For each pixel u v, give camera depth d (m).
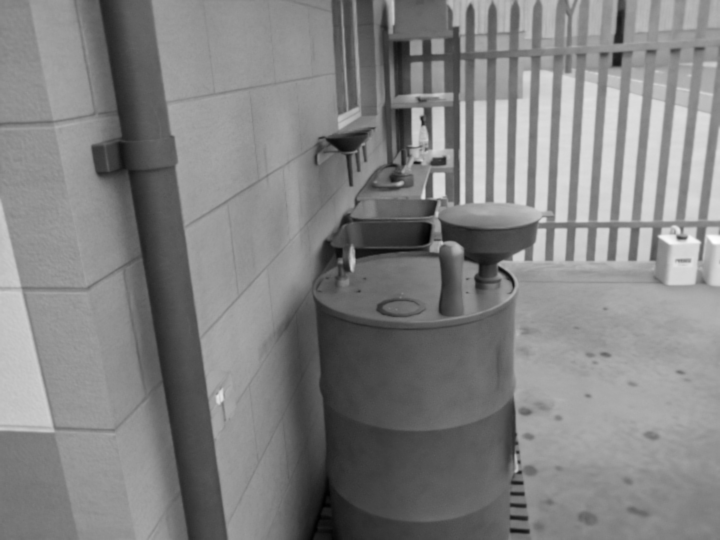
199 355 1.041
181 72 1.175
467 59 4.530
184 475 1.087
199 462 1.078
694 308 4.091
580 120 4.581
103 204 0.924
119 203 0.966
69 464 0.990
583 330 3.860
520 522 2.118
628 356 3.514
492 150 4.743
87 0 0.885
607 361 3.471
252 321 1.566
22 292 0.902
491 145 4.732
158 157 0.916
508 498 1.892
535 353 3.603
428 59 4.570
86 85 0.882
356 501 1.782
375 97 3.720
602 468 2.603
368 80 3.696
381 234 2.480
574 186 4.734
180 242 0.974
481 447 1.698
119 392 0.967
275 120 1.751
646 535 2.241
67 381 0.940
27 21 0.776
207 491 1.101
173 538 1.148
